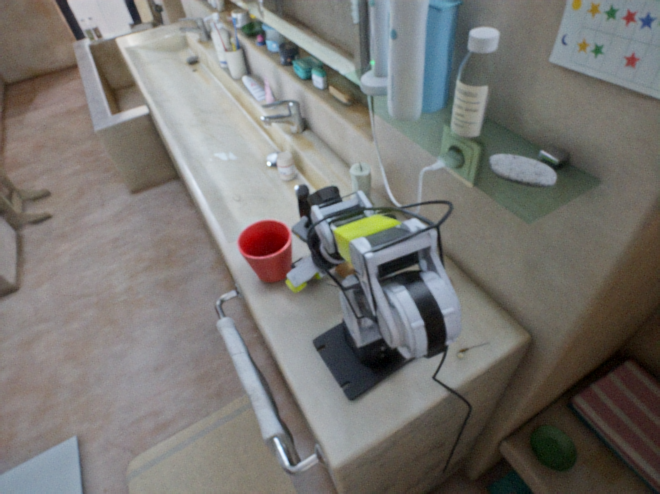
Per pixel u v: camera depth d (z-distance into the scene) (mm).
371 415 616
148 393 1592
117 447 1458
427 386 639
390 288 400
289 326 739
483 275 732
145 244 2191
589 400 947
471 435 996
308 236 548
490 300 738
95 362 1711
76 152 2941
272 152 1251
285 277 821
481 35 429
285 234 803
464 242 741
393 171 865
